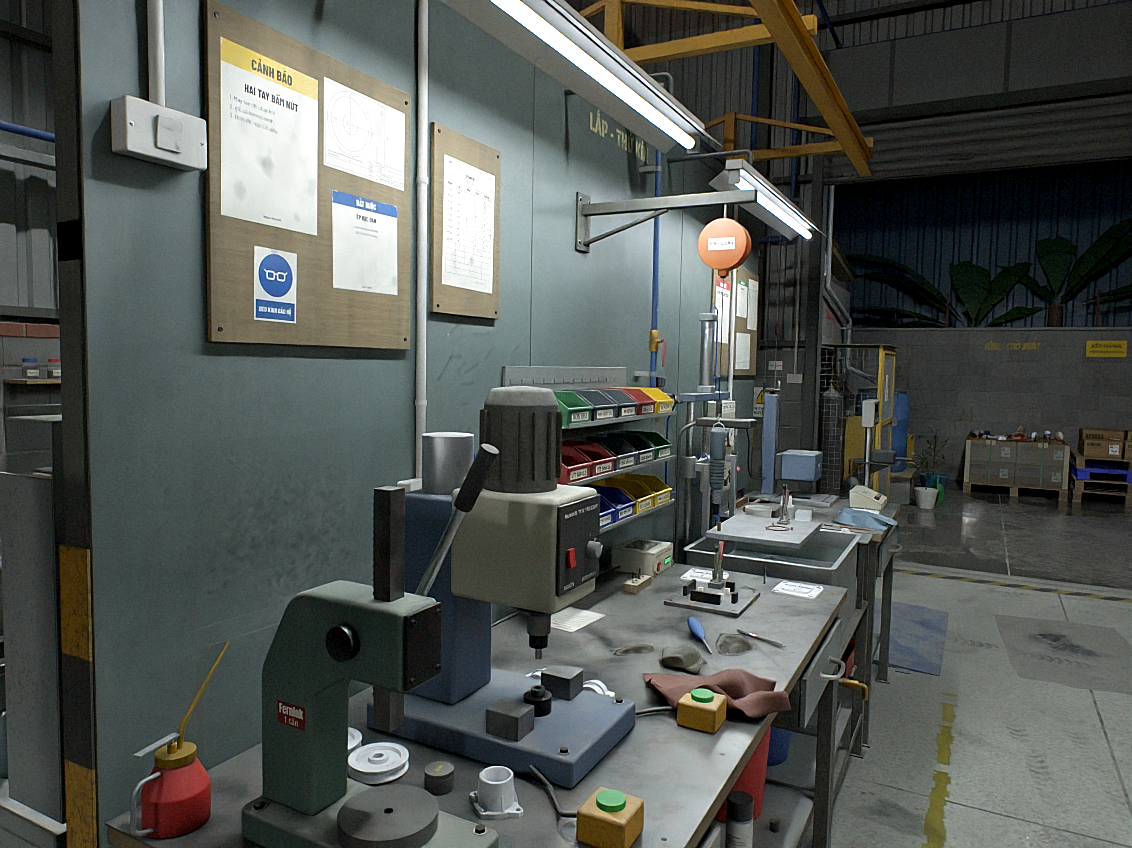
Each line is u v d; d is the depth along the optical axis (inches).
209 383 46.30
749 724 53.87
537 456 48.84
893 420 326.56
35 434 147.03
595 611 77.92
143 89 41.86
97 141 39.85
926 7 224.17
